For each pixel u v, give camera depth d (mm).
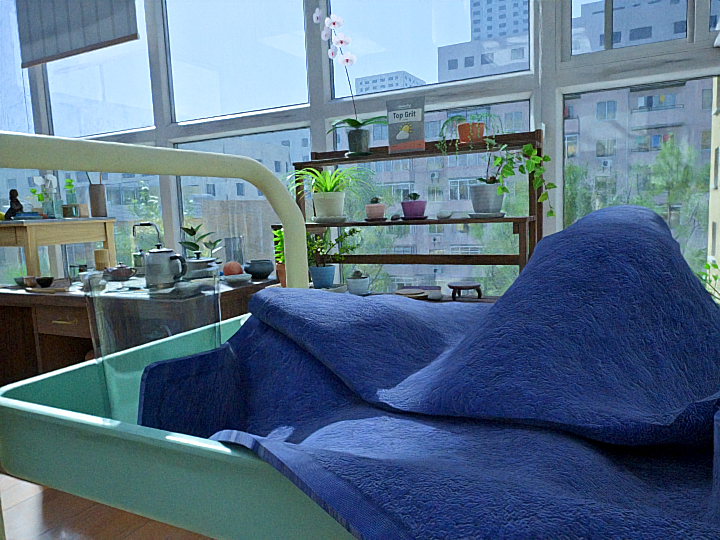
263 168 499
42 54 3349
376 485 160
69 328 2032
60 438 247
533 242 1781
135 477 226
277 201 499
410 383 277
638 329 264
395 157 1978
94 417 236
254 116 2780
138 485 226
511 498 148
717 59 1875
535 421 231
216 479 205
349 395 300
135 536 1286
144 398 247
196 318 1801
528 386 240
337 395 300
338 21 1903
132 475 227
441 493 154
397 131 1983
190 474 211
